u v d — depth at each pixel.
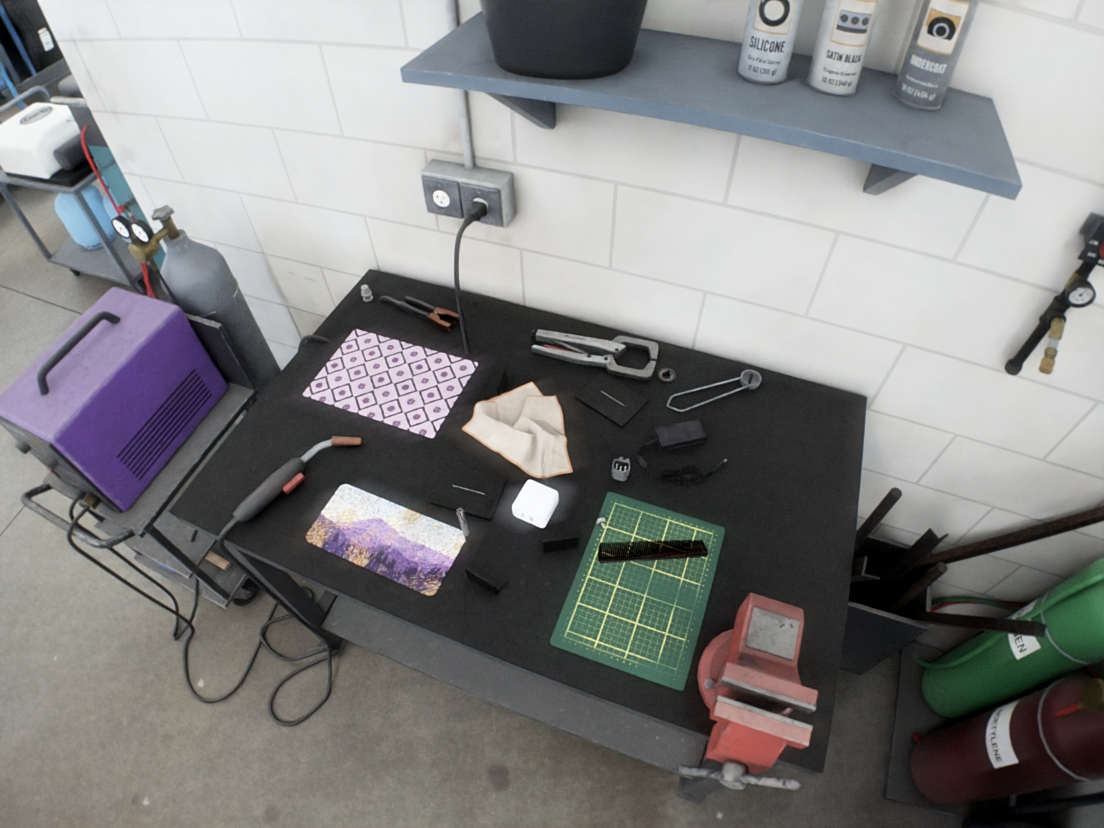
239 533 1.069
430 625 0.964
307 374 1.307
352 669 1.738
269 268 1.708
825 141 0.663
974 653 1.328
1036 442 1.156
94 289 2.883
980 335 1.037
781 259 1.092
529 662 0.926
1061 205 0.811
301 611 1.521
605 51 0.720
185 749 1.581
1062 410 1.073
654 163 1.044
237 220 1.593
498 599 0.990
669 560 1.024
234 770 1.553
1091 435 1.083
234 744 1.597
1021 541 1.284
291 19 1.063
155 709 1.648
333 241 1.516
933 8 0.624
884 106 0.711
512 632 0.956
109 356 1.263
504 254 1.341
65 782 1.498
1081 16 0.626
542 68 0.740
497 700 1.508
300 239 1.558
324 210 1.441
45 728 1.590
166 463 1.456
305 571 1.023
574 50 0.711
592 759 1.580
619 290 1.297
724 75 0.758
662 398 1.245
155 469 1.419
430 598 0.993
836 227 1.001
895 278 1.026
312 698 1.684
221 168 1.455
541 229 1.250
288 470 1.113
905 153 0.636
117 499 1.326
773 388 1.257
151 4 1.130
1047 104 0.721
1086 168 0.756
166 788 1.511
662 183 1.068
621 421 1.205
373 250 1.488
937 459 1.305
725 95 0.719
